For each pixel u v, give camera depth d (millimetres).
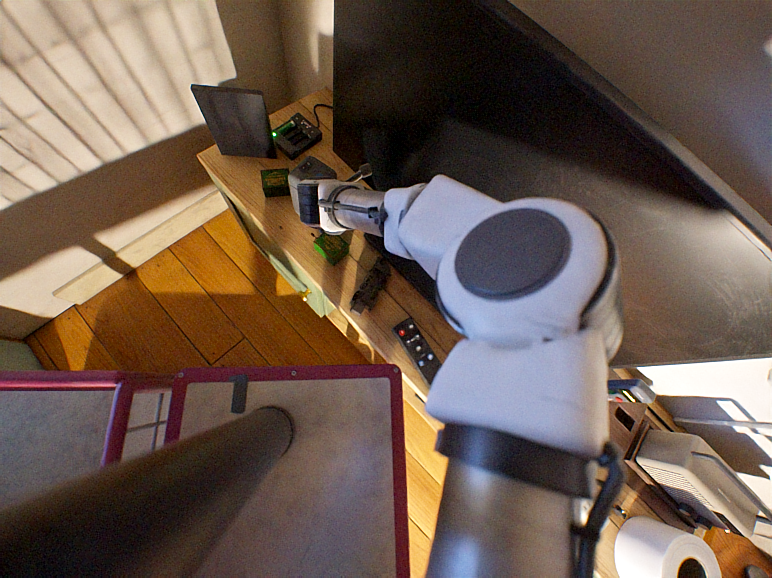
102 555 51
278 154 768
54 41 528
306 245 701
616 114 284
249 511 251
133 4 576
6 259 739
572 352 132
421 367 635
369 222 345
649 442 657
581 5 379
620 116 283
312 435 280
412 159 543
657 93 383
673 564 518
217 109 610
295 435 277
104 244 939
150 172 882
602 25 377
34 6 476
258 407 279
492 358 150
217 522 96
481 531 120
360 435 287
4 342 865
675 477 583
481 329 159
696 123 373
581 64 291
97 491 63
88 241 889
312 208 457
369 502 270
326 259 697
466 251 184
